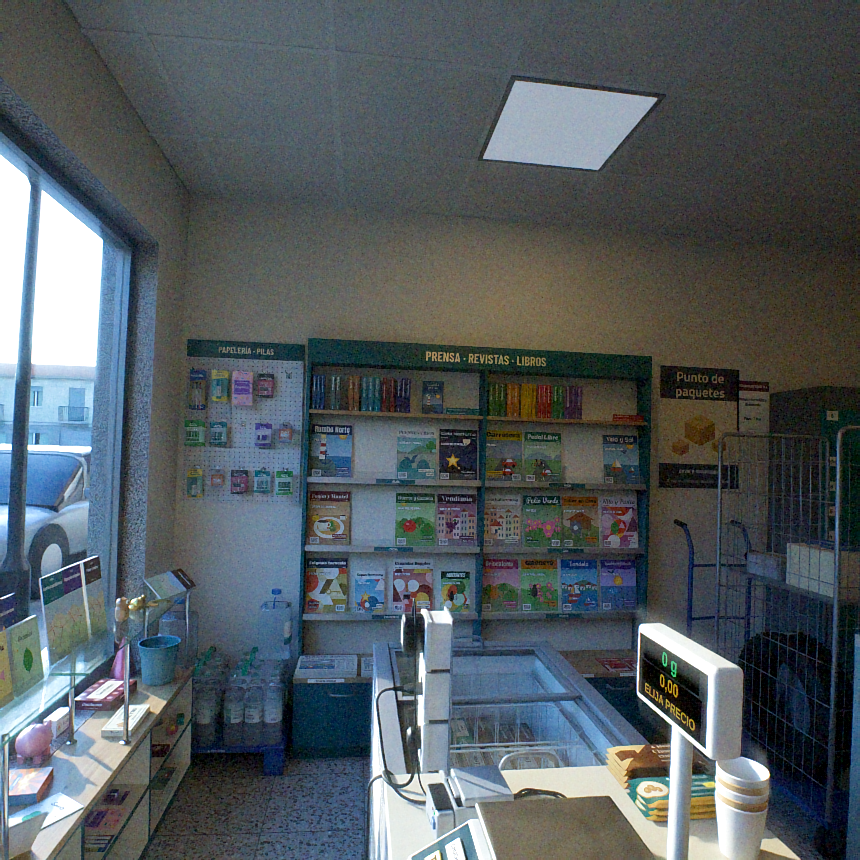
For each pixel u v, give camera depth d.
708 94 1.971
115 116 2.012
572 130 2.224
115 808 1.775
